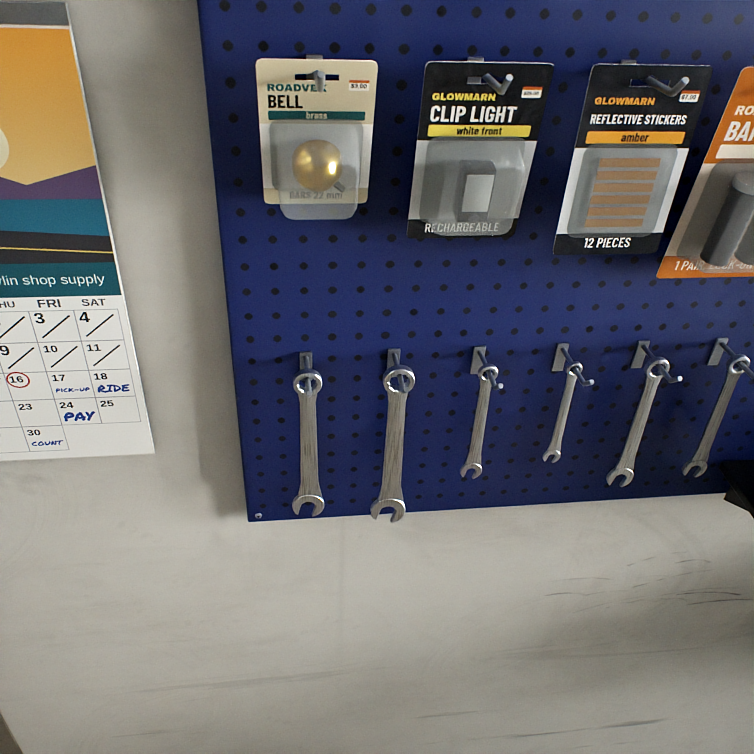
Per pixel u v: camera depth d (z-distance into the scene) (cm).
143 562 86.7
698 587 105.0
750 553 101.2
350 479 79.1
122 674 101.0
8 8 48.8
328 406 72.2
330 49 51.5
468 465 73.8
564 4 51.5
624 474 77.4
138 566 87.1
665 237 64.7
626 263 65.9
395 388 66.9
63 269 60.9
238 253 60.6
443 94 50.4
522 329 69.2
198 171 58.0
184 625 95.6
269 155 53.1
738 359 69.7
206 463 77.9
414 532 89.4
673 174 56.1
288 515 81.5
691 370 75.2
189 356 69.0
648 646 113.9
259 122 50.8
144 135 55.7
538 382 73.6
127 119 54.8
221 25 49.7
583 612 105.5
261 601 94.4
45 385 67.9
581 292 67.3
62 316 63.6
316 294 64.0
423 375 71.2
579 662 114.4
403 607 99.1
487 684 115.2
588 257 65.0
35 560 84.2
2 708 102.6
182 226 60.7
